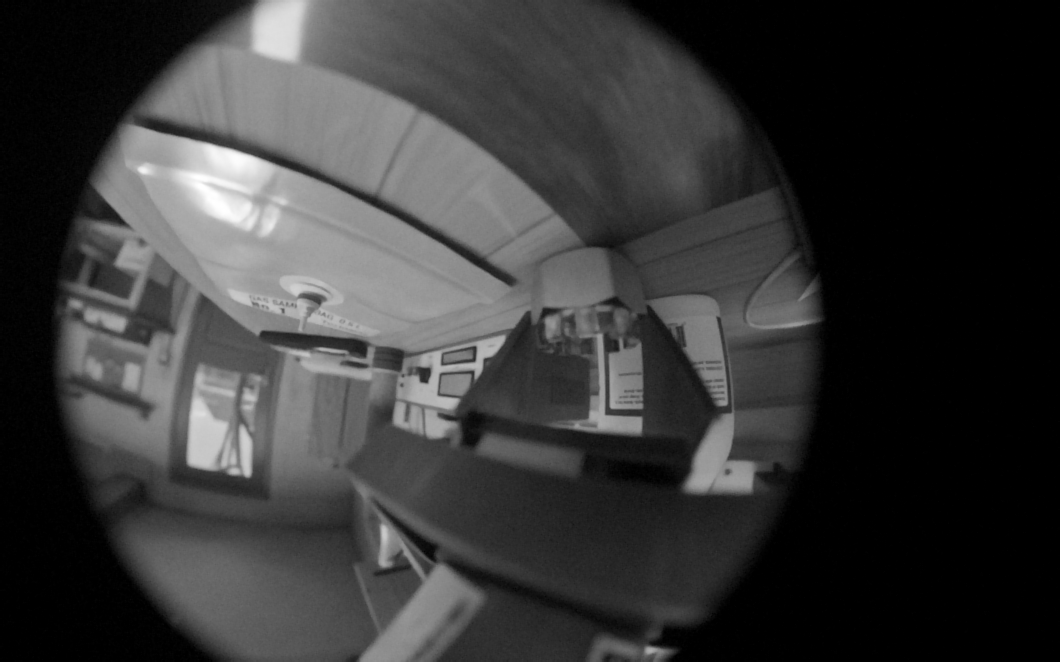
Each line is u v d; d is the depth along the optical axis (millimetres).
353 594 807
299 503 1378
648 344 65
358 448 1328
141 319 665
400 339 253
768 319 61
